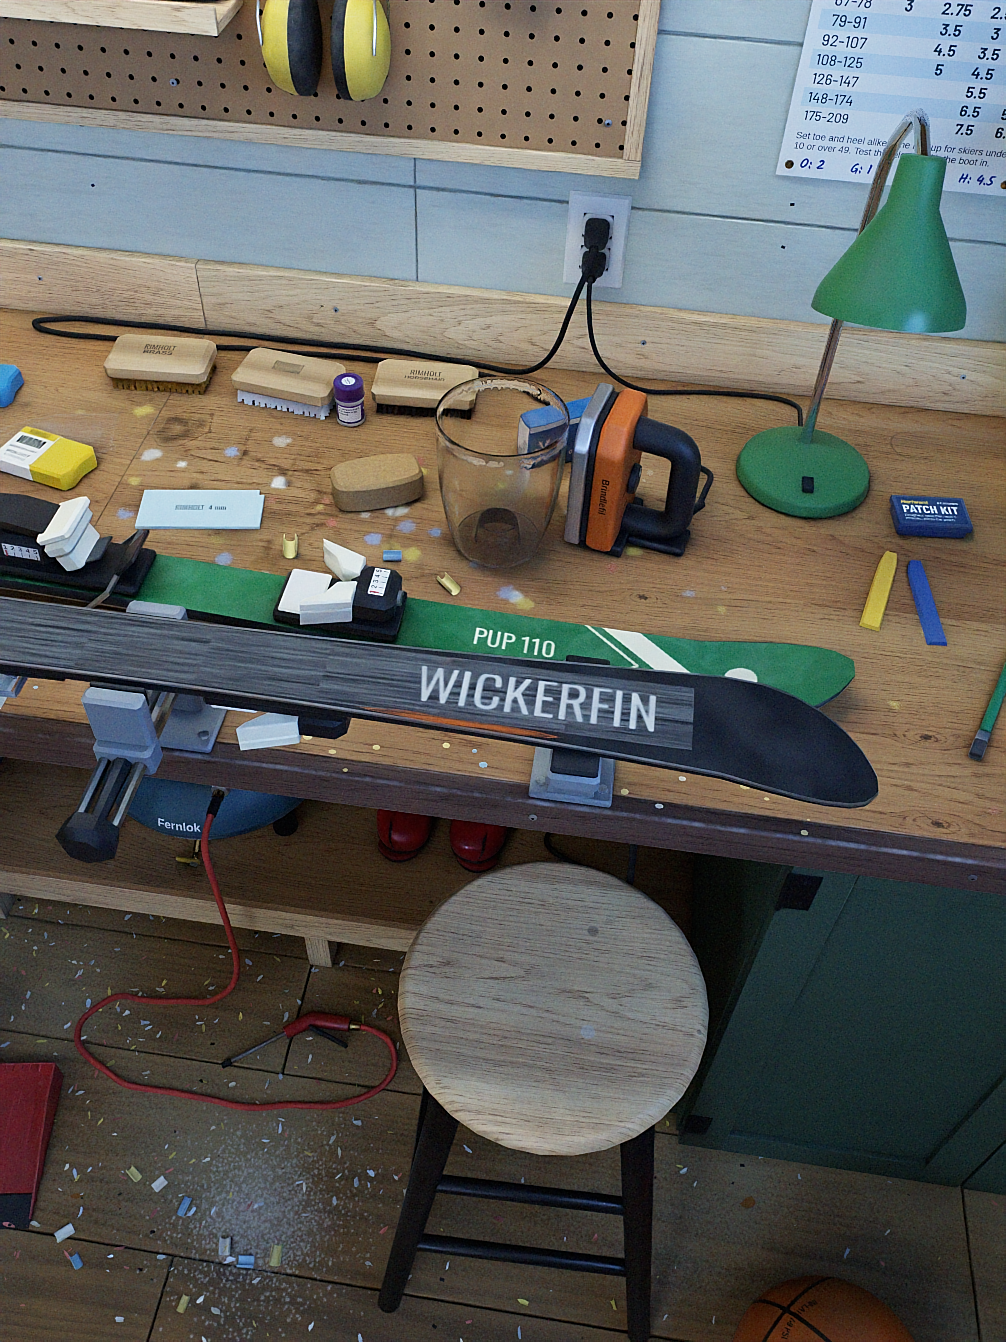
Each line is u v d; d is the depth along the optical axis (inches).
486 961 47.42
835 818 39.15
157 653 35.84
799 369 54.61
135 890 69.43
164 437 51.90
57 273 56.54
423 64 46.74
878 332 53.10
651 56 45.14
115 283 56.49
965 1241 63.62
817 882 42.29
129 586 42.20
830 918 44.06
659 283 53.34
